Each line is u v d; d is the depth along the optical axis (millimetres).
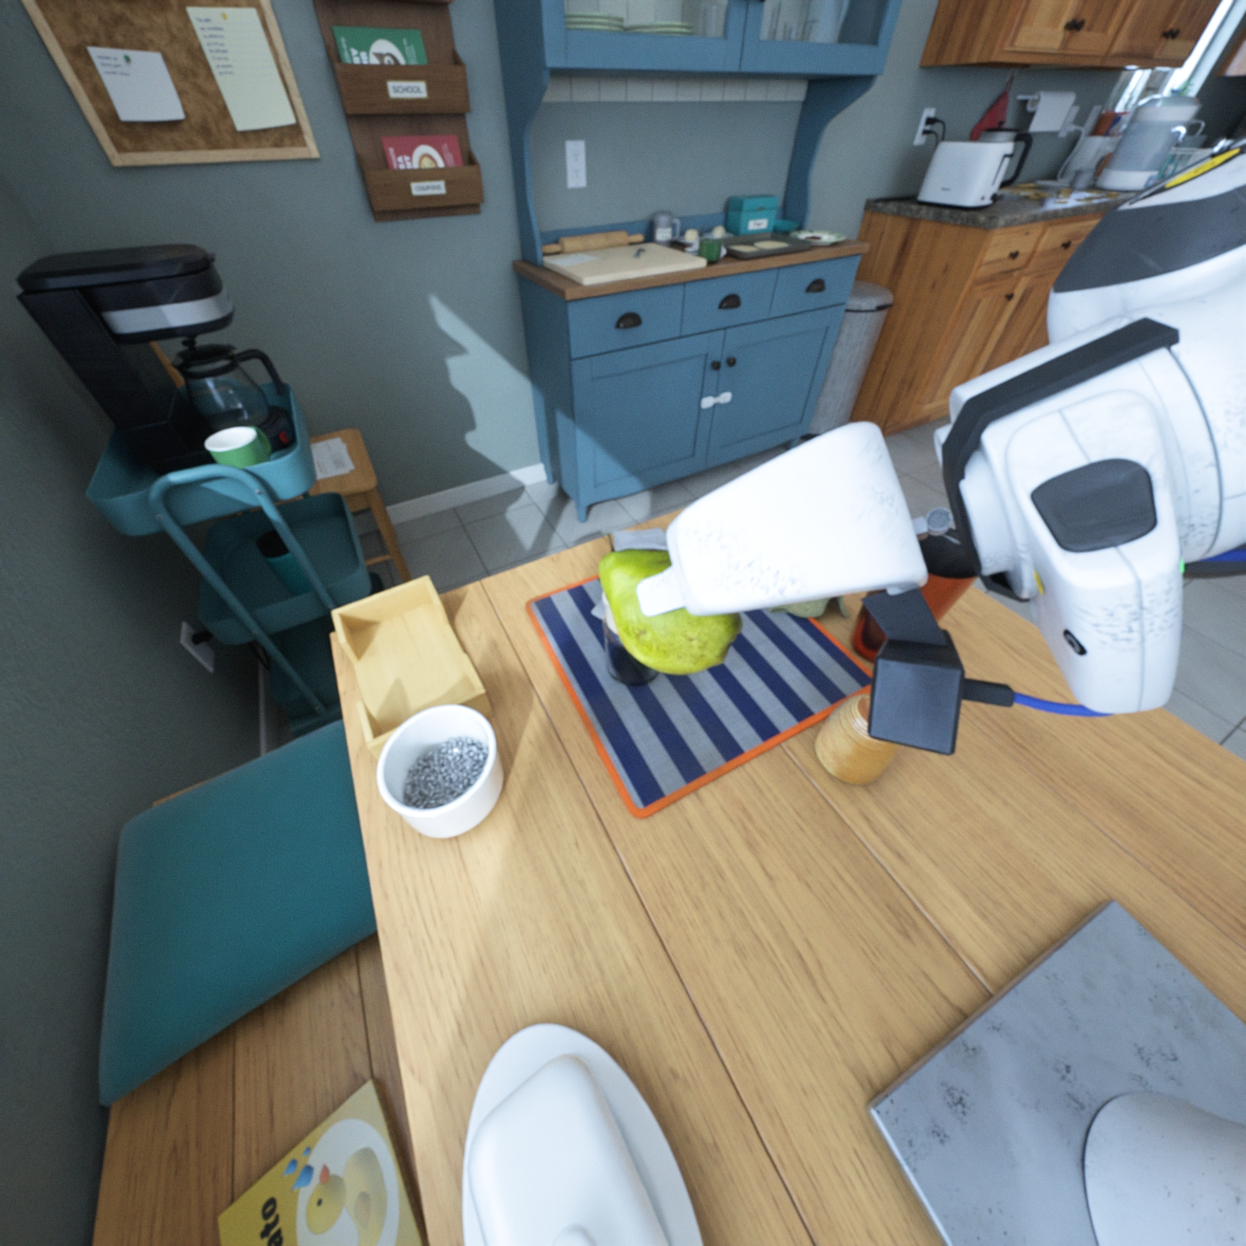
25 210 1089
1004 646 571
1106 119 2575
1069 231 2041
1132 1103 293
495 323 1733
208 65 1093
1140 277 172
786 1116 306
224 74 1111
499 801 448
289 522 1301
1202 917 379
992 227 1812
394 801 383
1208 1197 233
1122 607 119
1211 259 154
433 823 390
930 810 439
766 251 1614
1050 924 377
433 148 1355
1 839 534
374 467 1838
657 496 2143
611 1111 295
